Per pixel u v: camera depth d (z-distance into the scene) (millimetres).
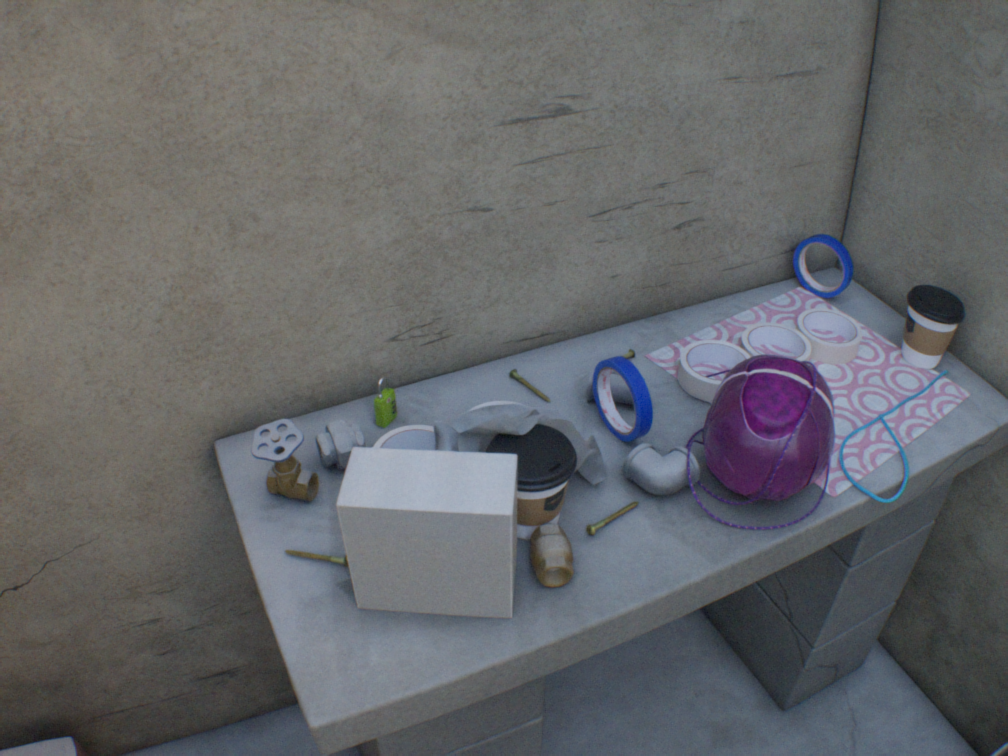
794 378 870
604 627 802
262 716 1361
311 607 805
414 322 1042
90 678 1134
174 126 771
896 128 1117
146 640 1142
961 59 958
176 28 714
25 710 1110
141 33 700
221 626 1193
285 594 817
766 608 1335
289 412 1034
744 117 1080
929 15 979
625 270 1144
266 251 899
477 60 877
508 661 764
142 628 1125
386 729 746
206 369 947
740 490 879
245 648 1243
